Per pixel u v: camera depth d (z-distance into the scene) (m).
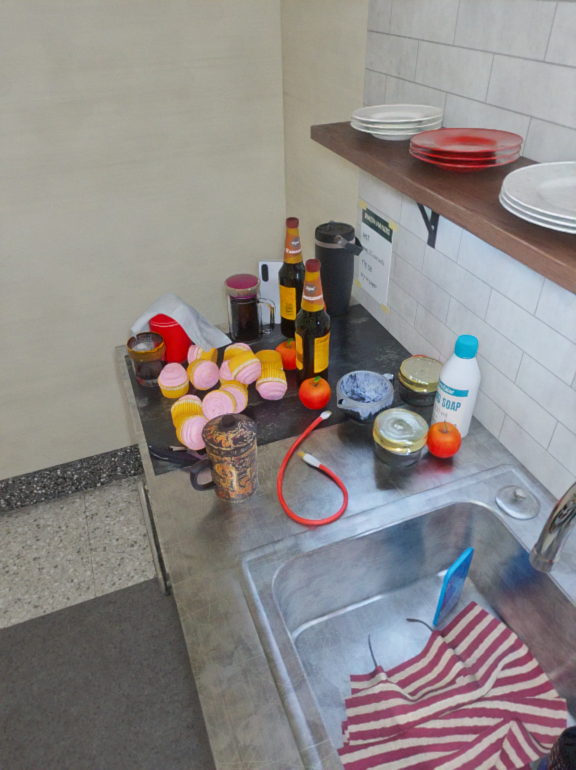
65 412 1.903
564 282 0.504
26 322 1.672
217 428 0.824
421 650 0.860
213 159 1.599
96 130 1.447
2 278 1.573
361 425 1.027
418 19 0.915
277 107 1.582
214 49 1.440
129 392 1.121
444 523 0.897
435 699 0.763
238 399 1.024
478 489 0.894
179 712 1.477
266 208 1.746
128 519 1.996
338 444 0.988
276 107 1.581
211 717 0.634
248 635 0.711
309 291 0.974
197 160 1.584
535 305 0.821
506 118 0.786
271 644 0.697
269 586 0.764
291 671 0.671
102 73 1.380
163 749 1.408
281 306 1.221
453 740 0.753
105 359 1.843
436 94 0.918
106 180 1.526
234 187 1.669
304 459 0.949
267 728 0.624
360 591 0.910
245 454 0.826
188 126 1.524
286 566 0.799
